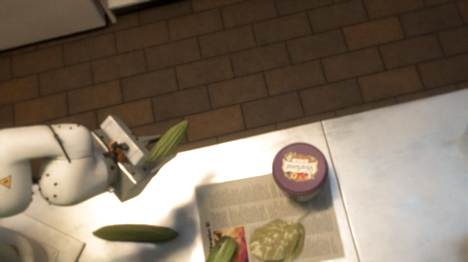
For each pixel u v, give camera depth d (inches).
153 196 48.85
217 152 49.53
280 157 43.98
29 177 30.97
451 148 46.93
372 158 47.51
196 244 46.86
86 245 48.07
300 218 45.79
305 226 46.18
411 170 46.71
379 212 45.83
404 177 46.58
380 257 44.57
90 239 48.21
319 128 49.08
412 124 48.11
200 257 46.43
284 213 46.79
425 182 46.21
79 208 49.35
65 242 47.89
